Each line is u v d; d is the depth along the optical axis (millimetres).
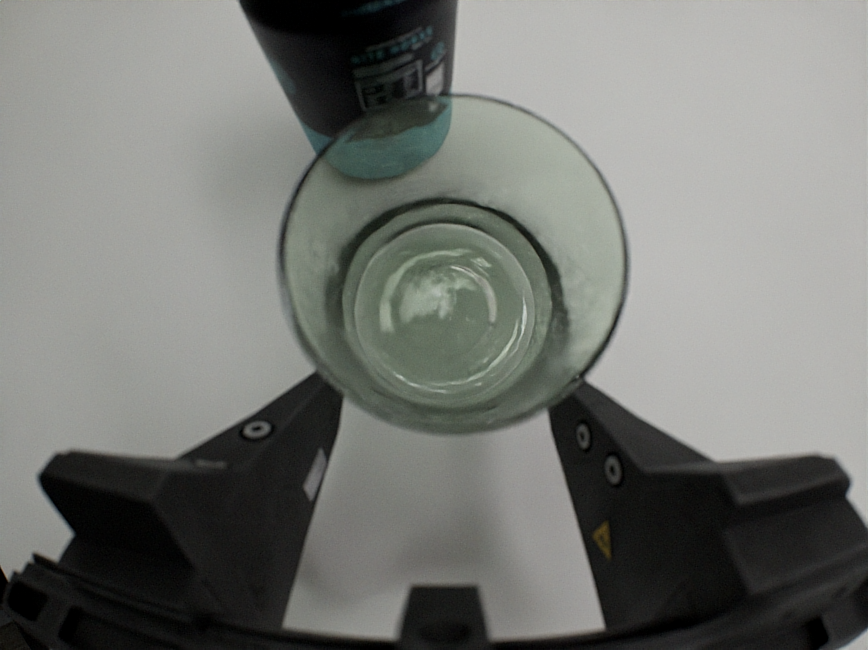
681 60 180
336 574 150
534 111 173
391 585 150
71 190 166
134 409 155
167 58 175
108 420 154
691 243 168
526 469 156
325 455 109
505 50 177
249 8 77
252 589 70
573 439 102
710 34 184
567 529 154
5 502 146
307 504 98
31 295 159
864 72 190
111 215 165
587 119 174
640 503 71
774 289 167
